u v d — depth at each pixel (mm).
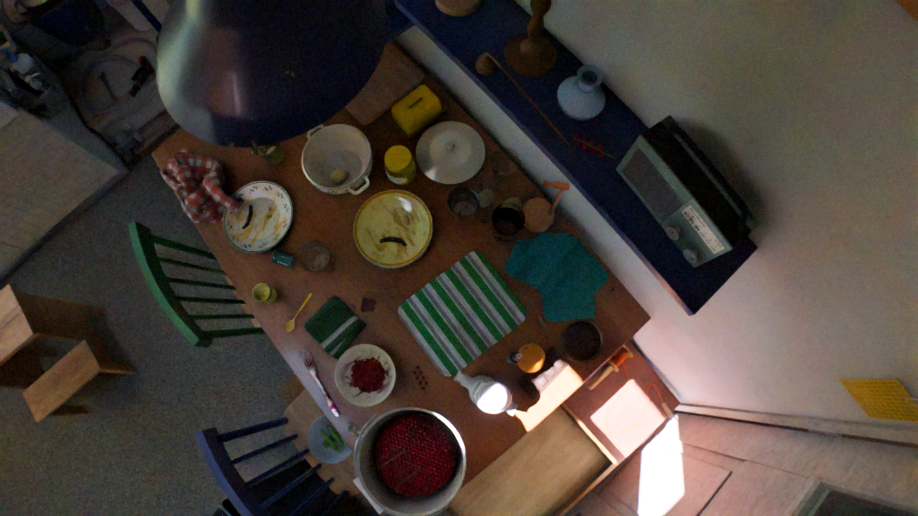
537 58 754
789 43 447
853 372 680
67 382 1631
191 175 1240
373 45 508
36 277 1978
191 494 1778
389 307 1205
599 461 1395
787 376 857
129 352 1906
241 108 465
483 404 1037
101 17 1789
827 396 779
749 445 1046
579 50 761
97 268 1990
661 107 691
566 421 1423
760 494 880
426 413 1028
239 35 434
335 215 1259
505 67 771
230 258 1231
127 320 1937
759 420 1052
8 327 1429
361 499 1788
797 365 806
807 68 448
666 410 1427
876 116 416
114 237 2023
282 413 1859
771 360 873
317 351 1179
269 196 1263
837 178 502
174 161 1247
